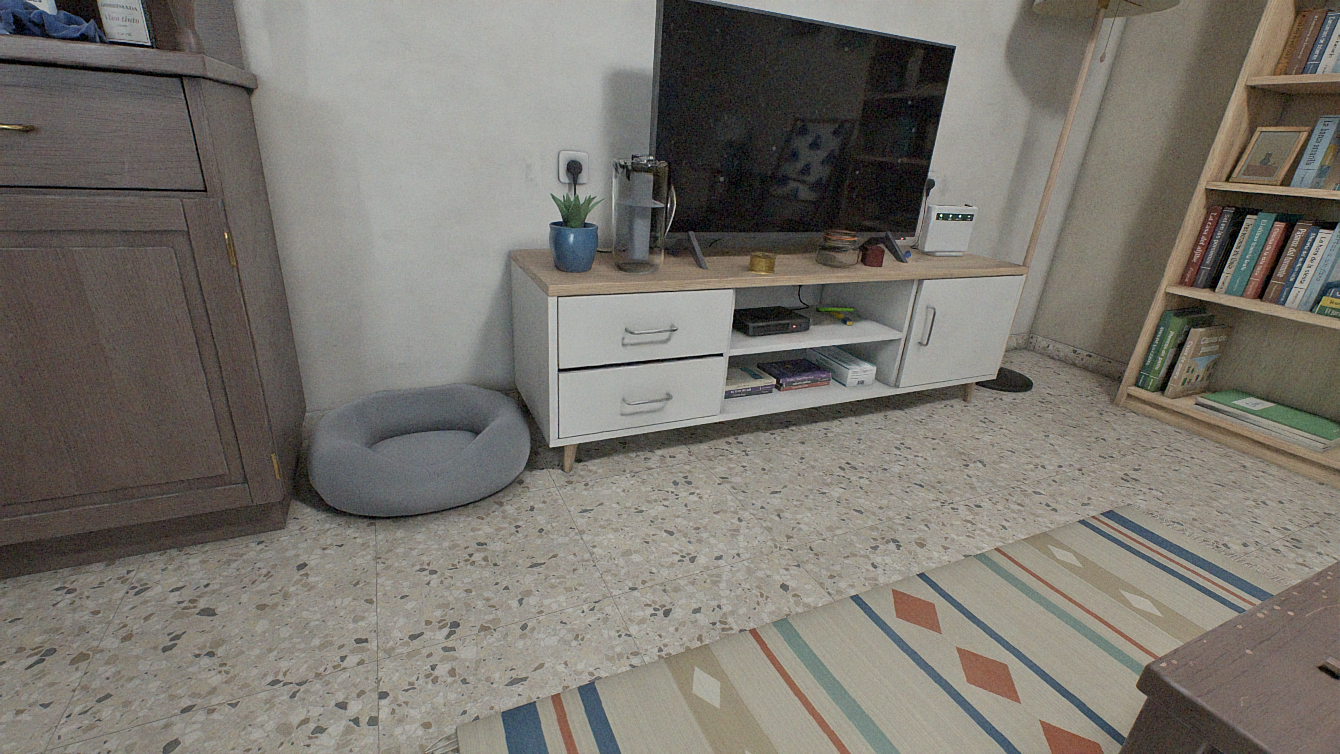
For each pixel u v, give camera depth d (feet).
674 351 4.829
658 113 4.734
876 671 3.244
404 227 4.927
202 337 3.318
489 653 3.207
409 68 4.540
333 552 3.865
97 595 3.400
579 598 3.631
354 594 3.538
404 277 5.068
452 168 4.918
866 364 6.210
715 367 5.066
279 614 3.360
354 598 3.509
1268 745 1.386
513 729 2.790
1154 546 4.507
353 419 4.631
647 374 4.800
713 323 4.891
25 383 3.049
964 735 2.919
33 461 3.183
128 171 2.967
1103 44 7.571
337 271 4.837
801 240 6.690
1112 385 7.884
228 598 3.444
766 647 3.348
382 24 4.371
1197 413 6.493
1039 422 6.588
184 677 2.950
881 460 5.525
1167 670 1.576
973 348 6.463
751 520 4.505
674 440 5.618
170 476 3.487
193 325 3.280
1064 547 4.418
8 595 3.356
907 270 5.662
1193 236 6.490
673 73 4.668
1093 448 6.065
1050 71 7.355
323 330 4.953
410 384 5.423
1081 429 6.488
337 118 4.463
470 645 3.248
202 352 3.344
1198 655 1.633
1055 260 8.692
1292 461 5.874
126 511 3.451
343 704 2.872
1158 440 6.355
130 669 2.972
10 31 2.851
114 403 3.241
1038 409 6.938
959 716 3.017
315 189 4.568
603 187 5.512
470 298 5.368
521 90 4.923
